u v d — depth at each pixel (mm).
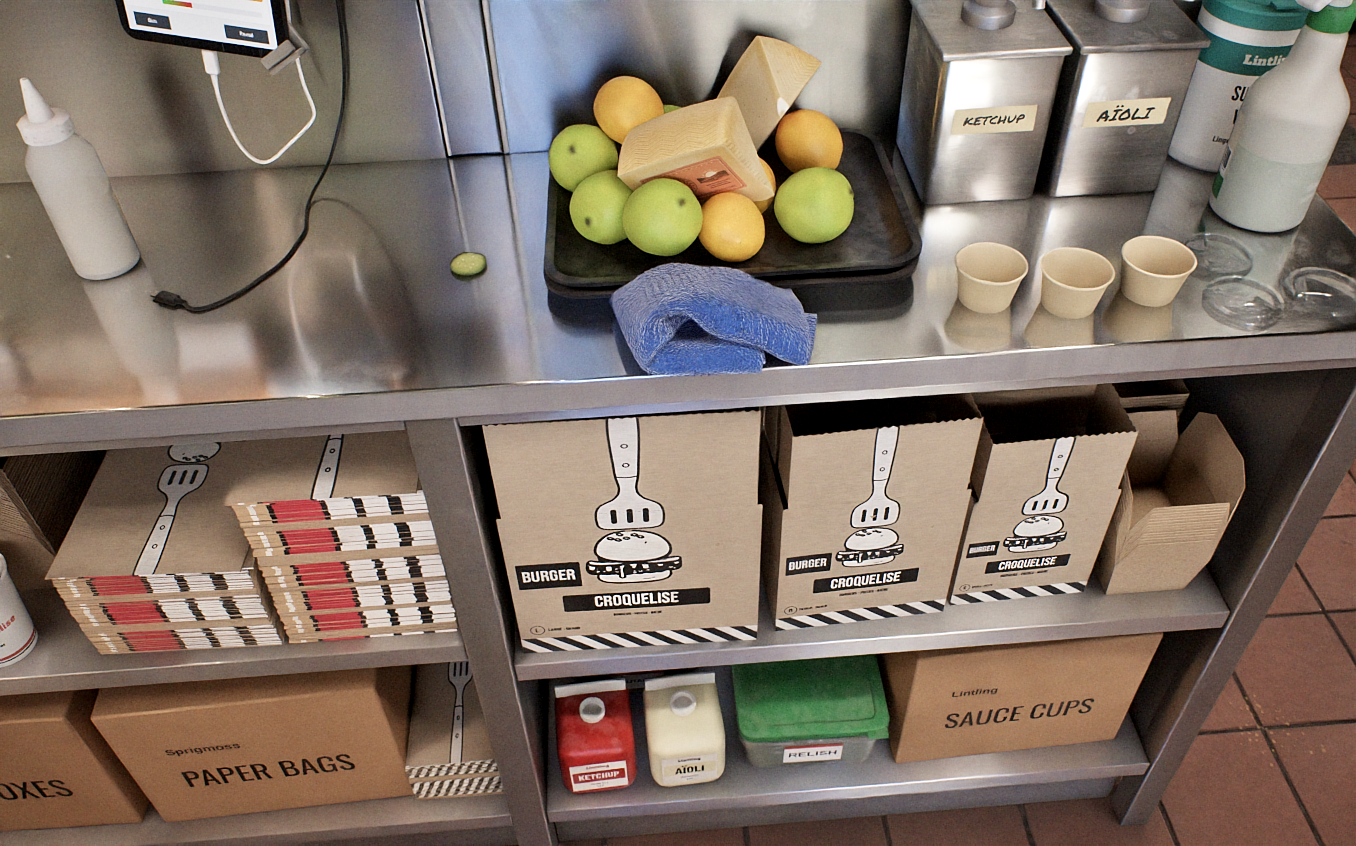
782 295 948
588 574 1119
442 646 1160
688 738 1374
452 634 1170
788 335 901
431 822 1418
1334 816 1580
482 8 1066
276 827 1413
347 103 1118
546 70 1116
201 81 1090
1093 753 1470
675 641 1207
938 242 1041
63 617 1195
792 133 1069
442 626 1168
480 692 1217
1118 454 1098
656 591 1145
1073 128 1039
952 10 1040
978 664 1317
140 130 1120
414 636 1169
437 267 1026
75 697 1273
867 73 1146
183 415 902
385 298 993
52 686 1154
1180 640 1362
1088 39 991
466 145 1160
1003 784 1467
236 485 1033
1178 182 1110
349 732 1324
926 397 1163
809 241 997
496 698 1227
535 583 1124
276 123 1126
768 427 1137
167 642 1150
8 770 1314
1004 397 1158
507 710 1246
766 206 1023
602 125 1048
